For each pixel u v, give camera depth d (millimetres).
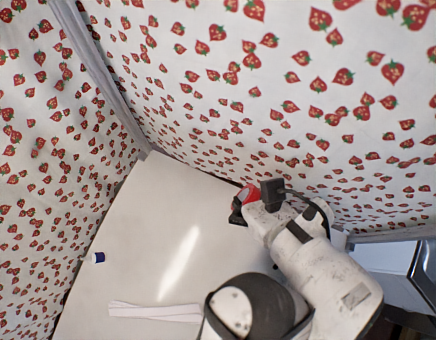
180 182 588
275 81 198
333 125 205
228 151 415
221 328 116
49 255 333
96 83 303
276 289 137
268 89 215
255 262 491
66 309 394
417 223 253
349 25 97
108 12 178
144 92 344
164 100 332
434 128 106
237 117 293
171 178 592
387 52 94
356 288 122
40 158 253
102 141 416
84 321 386
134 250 499
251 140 342
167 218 542
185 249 506
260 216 309
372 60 109
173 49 205
